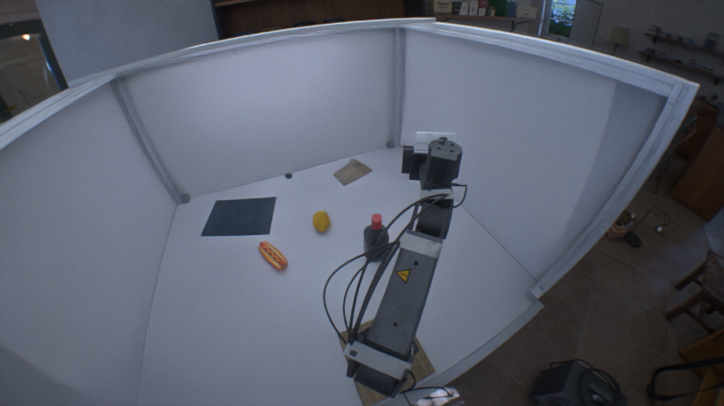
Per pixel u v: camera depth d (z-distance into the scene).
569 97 0.462
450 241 0.824
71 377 0.231
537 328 0.900
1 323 0.158
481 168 0.821
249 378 0.457
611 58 0.327
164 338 0.520
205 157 1.054
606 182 0.398
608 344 0.684
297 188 1.164
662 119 0.254
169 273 0.732
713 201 0.924
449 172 0.359
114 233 0.573
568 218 0.504
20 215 0.278
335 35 1.019
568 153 0.490
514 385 0.697
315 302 0.666
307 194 1.122
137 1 1.049
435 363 0.473
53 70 1.601
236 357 0.504
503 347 0.869
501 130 0.699
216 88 0.935
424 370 0.452
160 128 0.909
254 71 0.965
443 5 1.488
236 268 0.775
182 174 1.045
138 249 0.666
